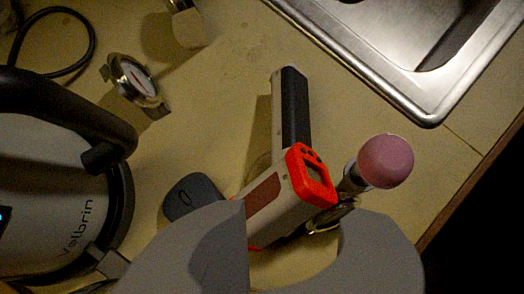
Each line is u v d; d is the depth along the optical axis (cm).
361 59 34.6
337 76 34.7
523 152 126.1
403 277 8.3
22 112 16.1
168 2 30.4
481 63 34.6
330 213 28.3
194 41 33.2
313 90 34.6
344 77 34.7
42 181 22.9
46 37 34.6
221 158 34.2
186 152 34.2
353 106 34.6
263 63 34.7
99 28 34.7
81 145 29.0
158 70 34.6
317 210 26.4
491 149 34.6
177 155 34.1
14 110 15.7
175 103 34.4
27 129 23.6
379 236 10.7
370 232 11.0
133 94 29.3
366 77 34.3
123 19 34.8
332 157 34.3
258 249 30.2
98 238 30.7
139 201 33.9
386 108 34.6
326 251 33.8
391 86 34.4
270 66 34.7
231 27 34.9
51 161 24.2
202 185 31.3
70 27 34.7
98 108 21.0
